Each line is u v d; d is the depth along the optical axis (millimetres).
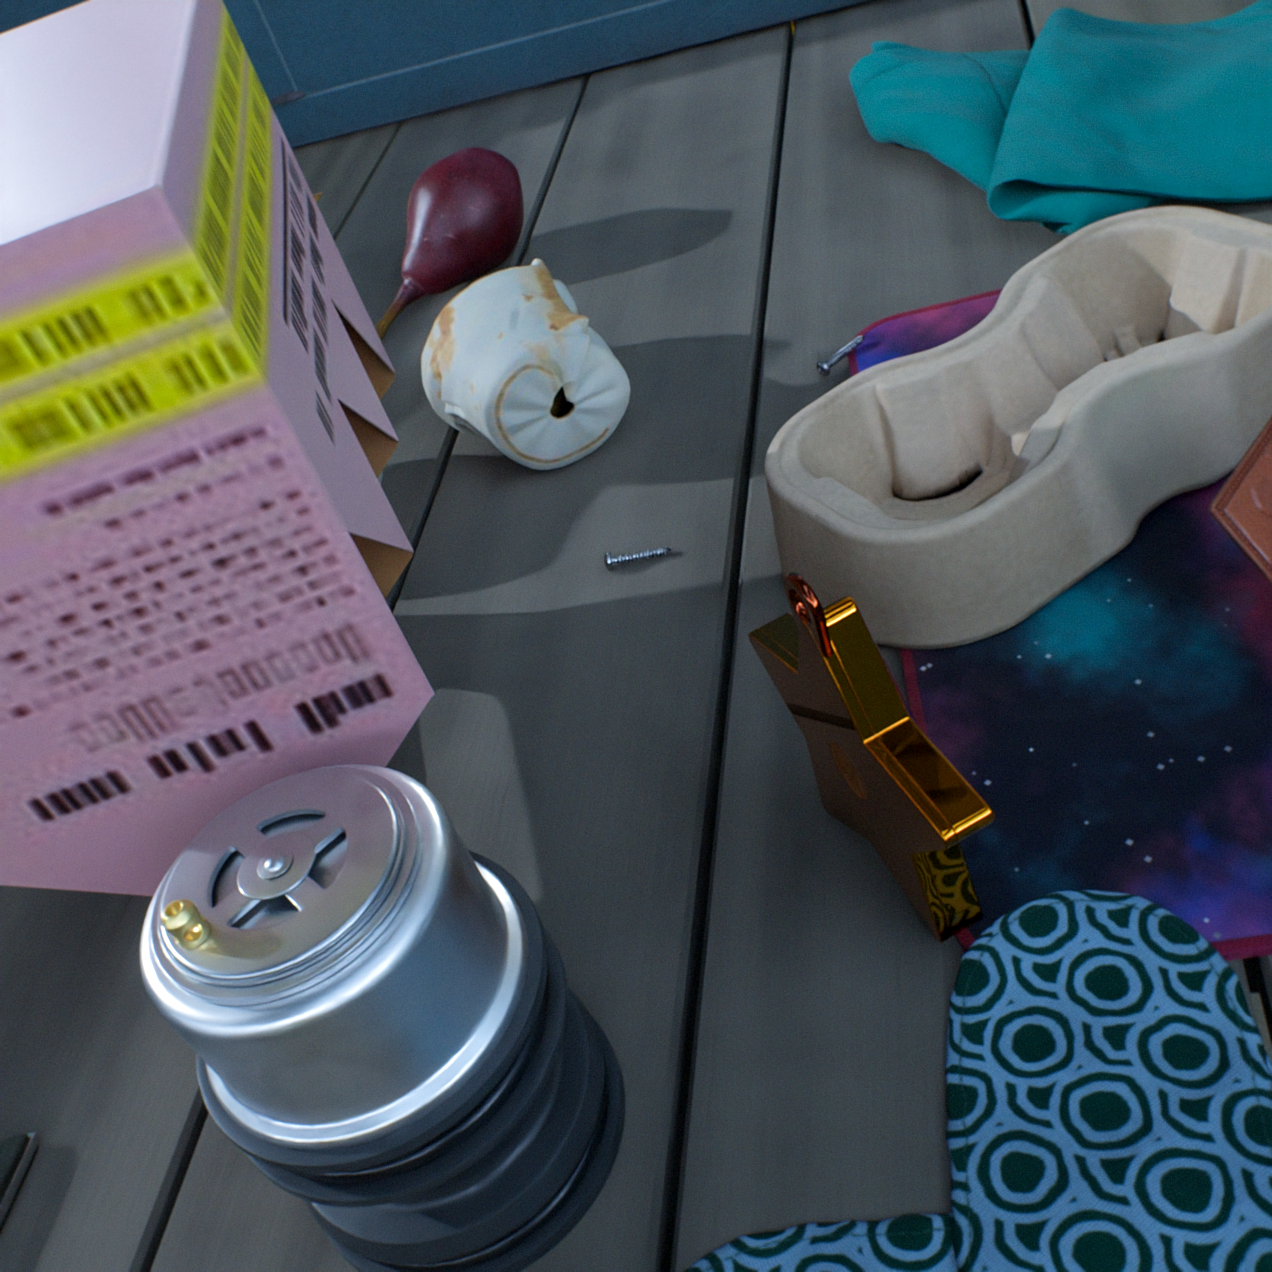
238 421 302
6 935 496
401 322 776
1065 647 445
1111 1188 315
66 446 297
